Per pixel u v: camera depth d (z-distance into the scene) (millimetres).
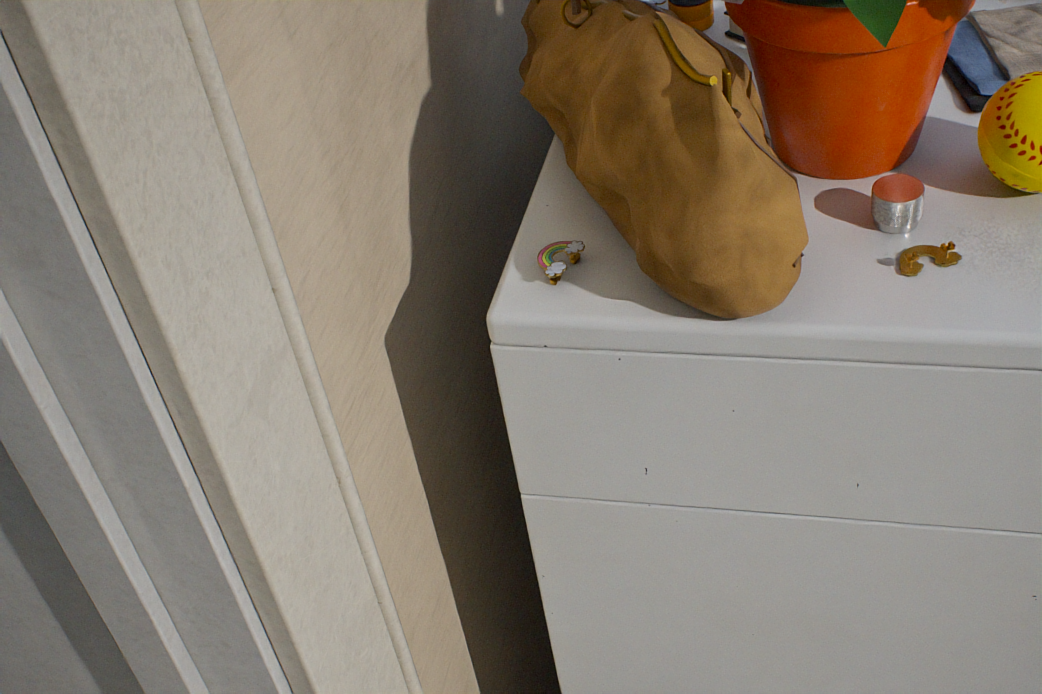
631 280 778
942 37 756
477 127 1043
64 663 762
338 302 785
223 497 630
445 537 1012
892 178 777
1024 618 846
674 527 862
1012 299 719
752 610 903
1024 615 844
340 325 790
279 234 703
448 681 1037
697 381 769
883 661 909
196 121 575
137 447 605
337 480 748
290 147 711
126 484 627
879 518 813
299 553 703
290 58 706
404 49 874
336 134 771
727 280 708
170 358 569
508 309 773
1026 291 722
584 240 815
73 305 548
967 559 820
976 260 748
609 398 794
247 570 668
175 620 702
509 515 1195
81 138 495
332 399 784
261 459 653
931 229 775
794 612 894
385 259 858
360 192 811
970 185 803
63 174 511
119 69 514
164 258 554
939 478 778
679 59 705
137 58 527
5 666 781
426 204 932
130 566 658
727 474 817
